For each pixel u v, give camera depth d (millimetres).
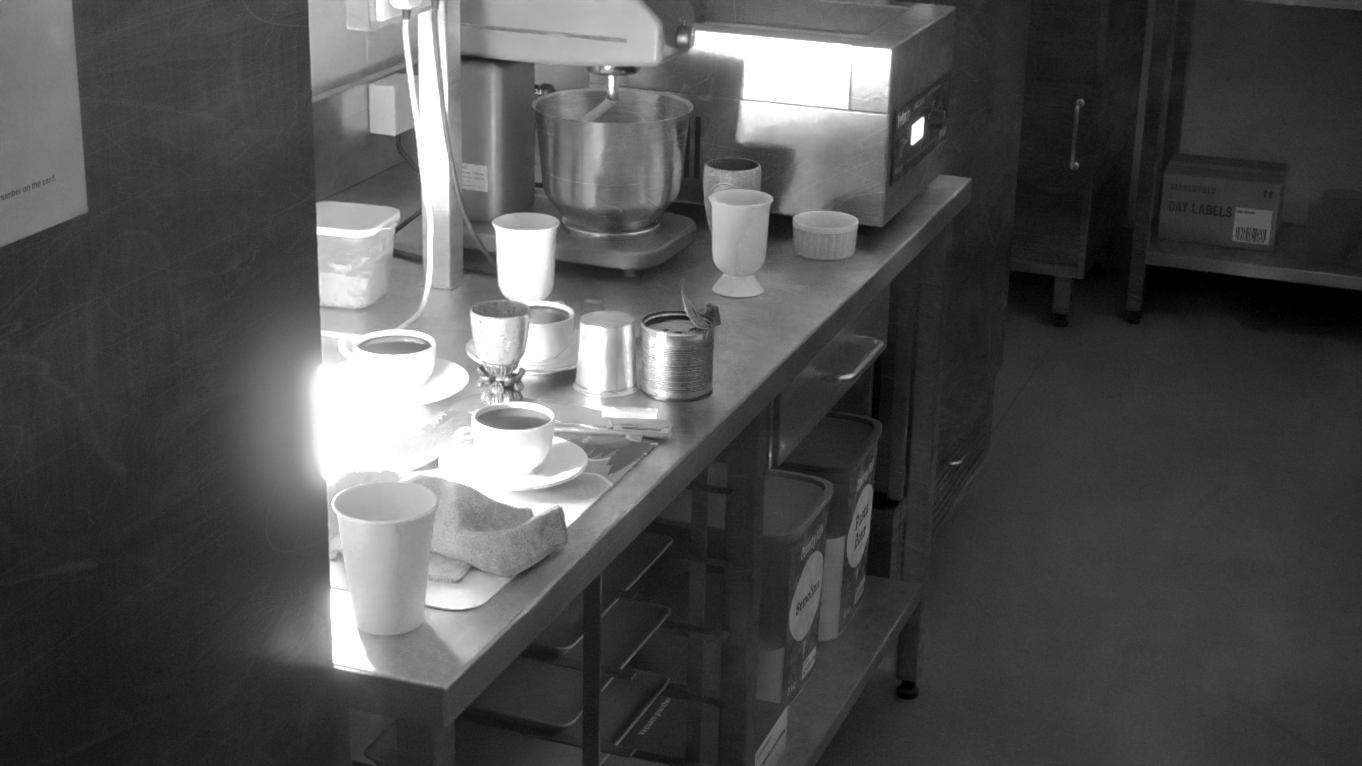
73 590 1374
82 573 1380
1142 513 4367
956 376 3857
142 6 1354
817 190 2982
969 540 4220
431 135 2664
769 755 2912
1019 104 4044
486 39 2791
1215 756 3439
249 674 1603
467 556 1920
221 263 1484
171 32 1388
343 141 3146
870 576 3536
